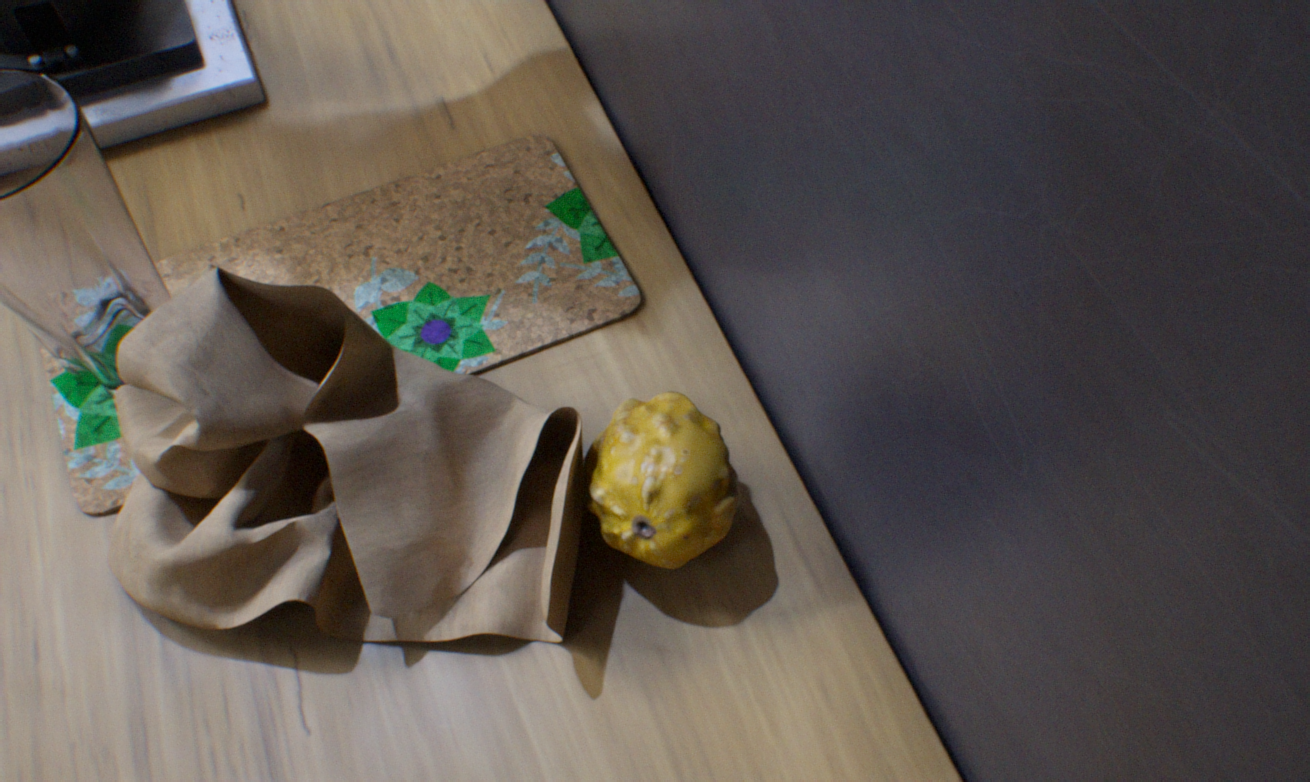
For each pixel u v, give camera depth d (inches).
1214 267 8.77
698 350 22.01
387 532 18.55
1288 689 9.60
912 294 13.94
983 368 12.84
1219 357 9.05
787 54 15.13
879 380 15.82
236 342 18.15
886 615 18.86
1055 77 9.86
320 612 18.42
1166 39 8.45
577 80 25.96
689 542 18.03
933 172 12.44
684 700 18.42
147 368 17.61
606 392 21.54
